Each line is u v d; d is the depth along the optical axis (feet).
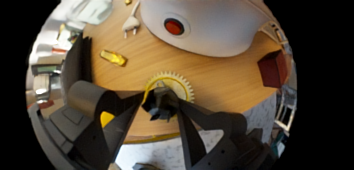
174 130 0.409
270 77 0.170
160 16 0.210
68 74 0.353
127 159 1.044
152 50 0.388
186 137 0.196
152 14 0.223
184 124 0.231
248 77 0.287
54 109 1.841
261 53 0.226
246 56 0.274
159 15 0.207
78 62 0.362
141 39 0.393
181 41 0.280
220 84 0.335
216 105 0.349
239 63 0.294
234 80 0.314
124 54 0.425
